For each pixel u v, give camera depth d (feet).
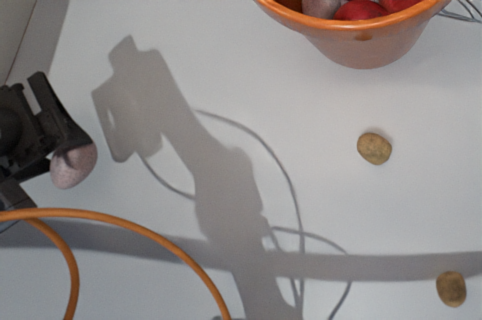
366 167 1.751
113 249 1.518
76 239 1.527
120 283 1.457
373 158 1.642
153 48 1.972
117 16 2.048
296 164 1.749
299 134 1.810
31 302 1.421
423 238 1.612
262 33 2.021
